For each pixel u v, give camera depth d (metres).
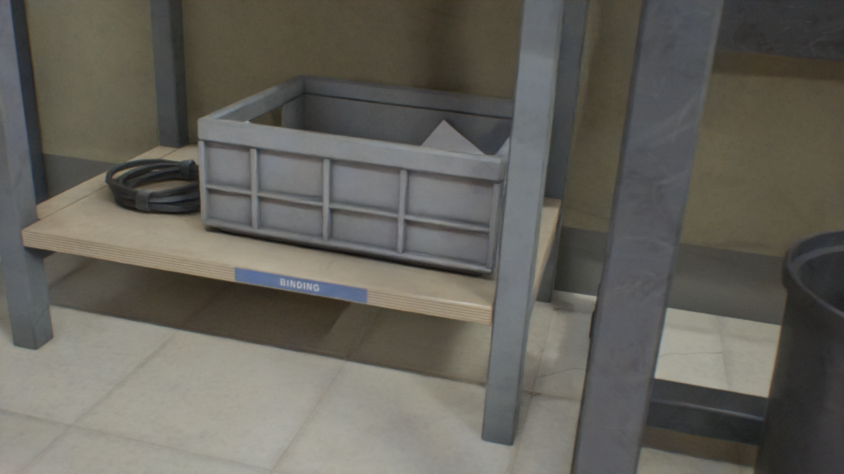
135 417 0.779
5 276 0.851
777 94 0.927
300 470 0.721
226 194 0.820
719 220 0.994
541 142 0.657
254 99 0.879
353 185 0.776
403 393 0.840
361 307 1.008
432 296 0.734
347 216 0.789
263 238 0.832
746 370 0.916
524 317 0.715
